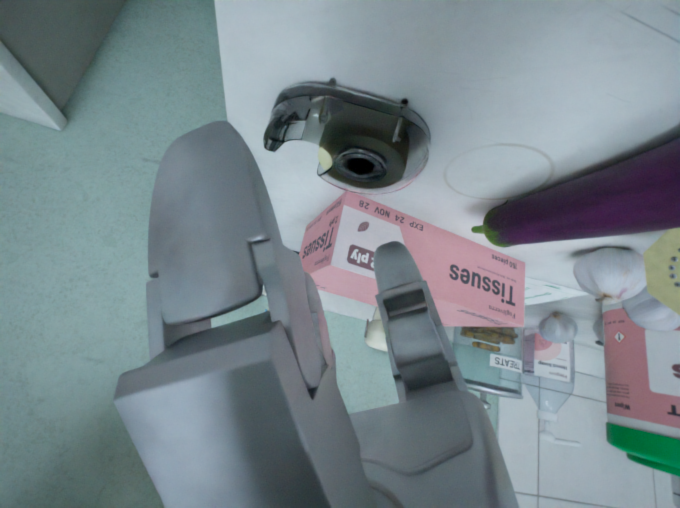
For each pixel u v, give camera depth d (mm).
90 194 576
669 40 122
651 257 202
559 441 574
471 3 124
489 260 329
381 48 149
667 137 162
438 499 72
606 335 400
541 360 606
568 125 168
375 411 106
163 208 63
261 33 155
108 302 540
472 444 84
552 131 174
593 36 126
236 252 55
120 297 546
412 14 132
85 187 576
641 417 338
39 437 475
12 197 545
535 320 597
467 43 139
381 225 286
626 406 353
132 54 663
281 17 145
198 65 693
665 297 195
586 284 284
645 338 355
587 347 736
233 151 63
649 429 330
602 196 171
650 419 331
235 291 53
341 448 57
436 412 96
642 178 155
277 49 161
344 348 616
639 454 332
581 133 171
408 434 92
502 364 501
